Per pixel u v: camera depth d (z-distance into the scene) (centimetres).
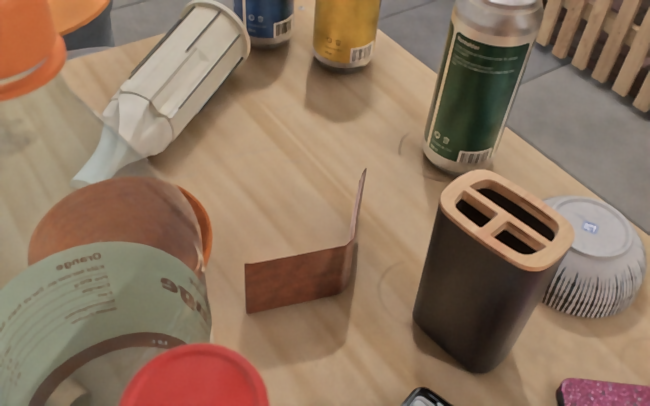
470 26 46.8
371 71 67.7
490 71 48.3
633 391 42.3
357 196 49.4
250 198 53.9
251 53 68.8
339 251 43.8
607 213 49.2
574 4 212.2
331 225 52.3
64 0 122.1
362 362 43.8
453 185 38.6
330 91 64.9
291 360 43.7
